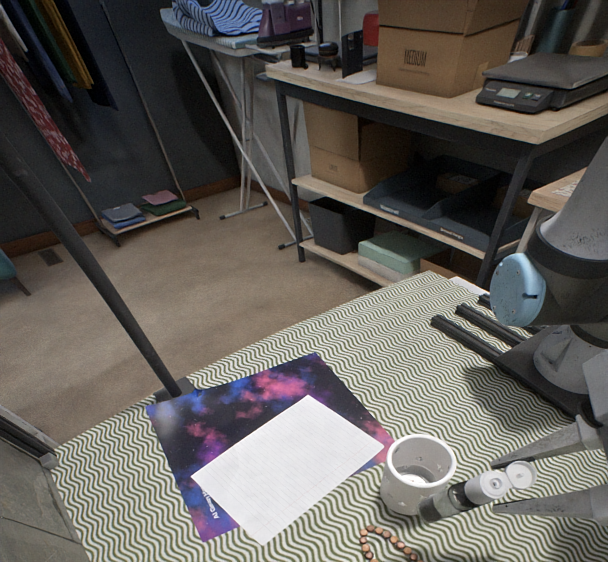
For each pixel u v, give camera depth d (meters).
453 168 1.440
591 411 0.146
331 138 1.356
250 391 0.529
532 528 0.409
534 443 0.235
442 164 1.463
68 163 2.026
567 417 0.492
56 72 1.645
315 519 0.425
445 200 1.249
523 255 0.331
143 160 2.299
